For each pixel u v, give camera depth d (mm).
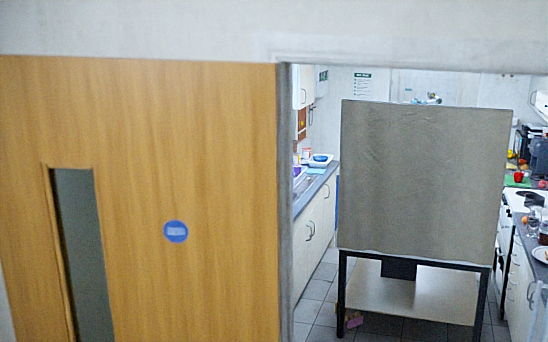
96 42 1455
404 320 3690
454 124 2826
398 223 3071
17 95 1320
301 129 5248
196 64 1298
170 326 1541
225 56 1386
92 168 1391
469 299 3561
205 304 1518
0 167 1381
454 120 2820
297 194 3662
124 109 1333
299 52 1326
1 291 1829
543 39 1206
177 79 1310
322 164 4313
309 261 3899
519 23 1206
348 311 3785
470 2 1215
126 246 1457
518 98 4961
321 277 4286
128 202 1415
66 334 1548
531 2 1187
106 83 1312
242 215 1429
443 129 2843
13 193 1404
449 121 2826
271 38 1326
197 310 1525
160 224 1436
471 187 2912
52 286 1496
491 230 2964
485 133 2796
